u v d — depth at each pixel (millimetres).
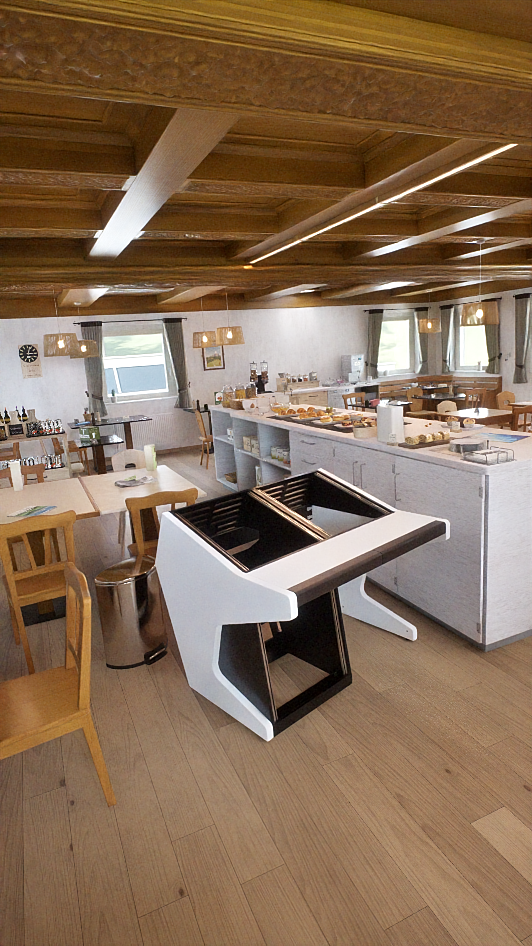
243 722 2483
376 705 2583
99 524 5773
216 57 1606
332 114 2083
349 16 1564
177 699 2734
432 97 1986
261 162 3482
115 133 3062
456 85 1896
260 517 2994
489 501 2688
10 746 1848
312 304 10415
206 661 2624
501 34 1766
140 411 9480
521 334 9637
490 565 2767
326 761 2257
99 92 1779
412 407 9443
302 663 2969
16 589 3071
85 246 5510
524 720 2413
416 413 9212
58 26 1415
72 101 2666
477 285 10461
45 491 4035
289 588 2130
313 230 4906
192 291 7761
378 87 1878
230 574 2326
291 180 3582
